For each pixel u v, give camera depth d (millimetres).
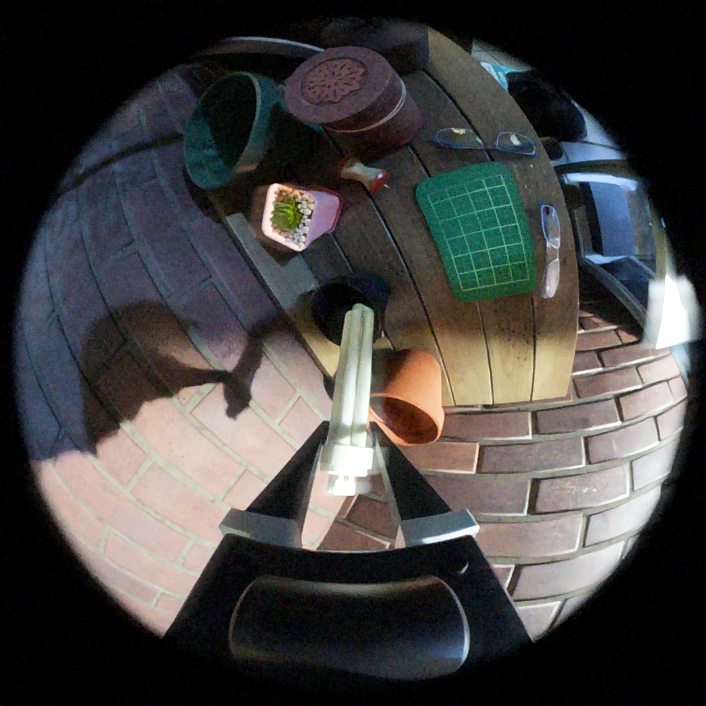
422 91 92
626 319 200
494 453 300
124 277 138
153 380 172
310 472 83
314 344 350
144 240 154
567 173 238
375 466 423
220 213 230
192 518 164
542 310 212
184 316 210
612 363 204
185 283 209
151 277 171
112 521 65
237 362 264
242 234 256
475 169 147
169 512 142
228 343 256
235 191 240
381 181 190
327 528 332
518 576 100
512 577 106
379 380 326
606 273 293
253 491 244
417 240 249
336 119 83
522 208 148
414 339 362
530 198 134
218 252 247
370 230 268
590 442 170
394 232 255
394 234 257
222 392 241
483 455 311
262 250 283
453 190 179
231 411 247
